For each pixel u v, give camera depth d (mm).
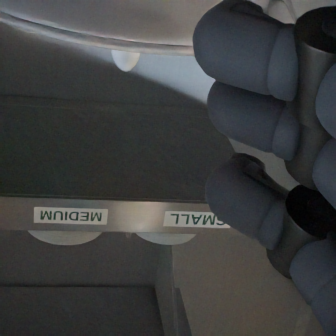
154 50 142
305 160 91
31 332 850
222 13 80
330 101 71
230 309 1026
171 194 619
